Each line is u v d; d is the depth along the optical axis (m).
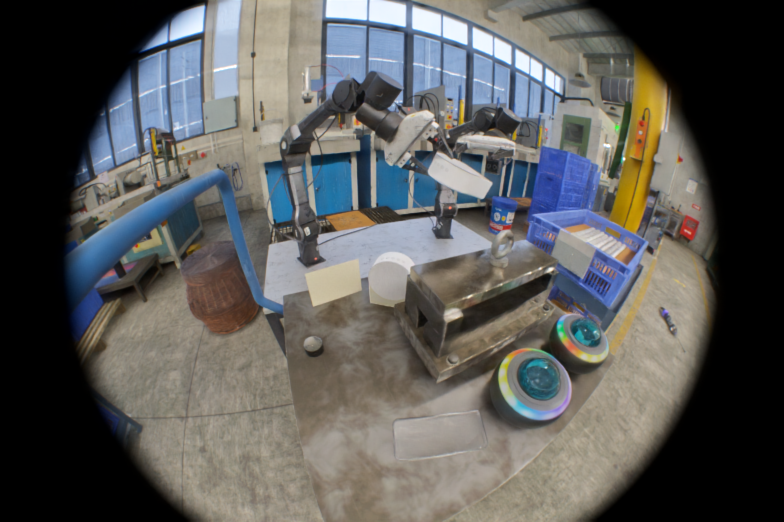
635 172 0.726
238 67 2.055
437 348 0.319
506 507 0.424
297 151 0.579
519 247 0.422
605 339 0.308
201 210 2.902
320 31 2.222
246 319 1.197
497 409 0.269
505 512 0.408
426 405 0.315
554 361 0.290
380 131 0.391
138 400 0.567
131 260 1.373
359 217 2.060
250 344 1.084
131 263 1.308
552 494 0.413
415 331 0.374
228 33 1.659
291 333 0.437
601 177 3.217
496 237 0.334
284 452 0.624
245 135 2.568
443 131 0.754
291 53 2.281
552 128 3.608
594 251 0.495
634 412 0.566
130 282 1.076
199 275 0.908
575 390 0.294
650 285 1.502
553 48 3.538
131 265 1.277
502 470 0.206
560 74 4.098
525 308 0.383
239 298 1.089
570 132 3.349
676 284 1.466
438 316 0.300
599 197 3.632
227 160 2.753
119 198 1.075
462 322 0.328
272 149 1.535
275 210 2.003
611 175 0.935
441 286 0.311
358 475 0.215
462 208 3.213
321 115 0.451
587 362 0.284
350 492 0.192
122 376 0.627
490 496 0.478
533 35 3.201
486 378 0.351
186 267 1.022
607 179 3.413
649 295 1.360
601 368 0.318
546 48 3.498
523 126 3.223
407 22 2.549
